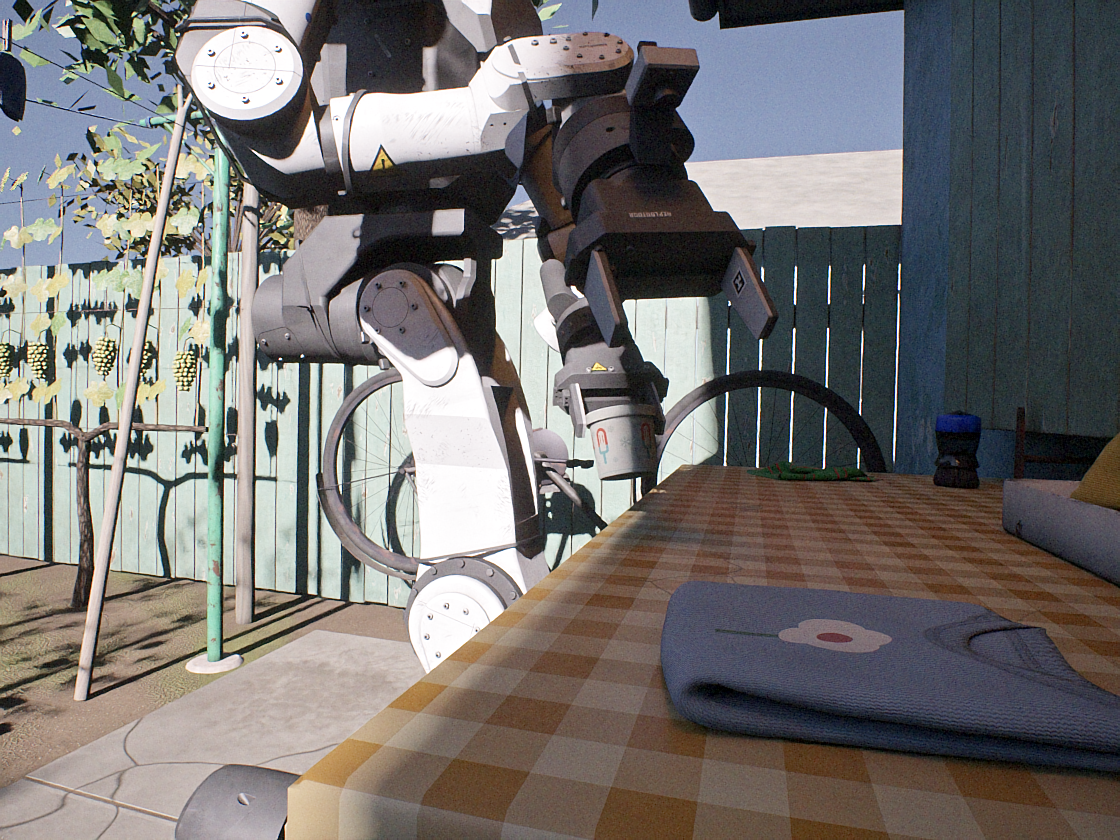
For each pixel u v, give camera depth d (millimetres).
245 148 499
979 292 1097
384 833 190
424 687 264
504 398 833
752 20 2662
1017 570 482
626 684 272
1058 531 521
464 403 719
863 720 224
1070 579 457
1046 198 880
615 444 654
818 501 836
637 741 225
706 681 232
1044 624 357
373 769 203
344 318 777
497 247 835
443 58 688
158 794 1427
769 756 217
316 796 196
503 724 235
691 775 204
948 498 891
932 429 1792
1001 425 1004
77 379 3238
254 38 479
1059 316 844
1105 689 271
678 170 479
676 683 239
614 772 205
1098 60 758
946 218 1704
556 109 500
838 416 1909
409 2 676
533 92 503
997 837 174
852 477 1096
